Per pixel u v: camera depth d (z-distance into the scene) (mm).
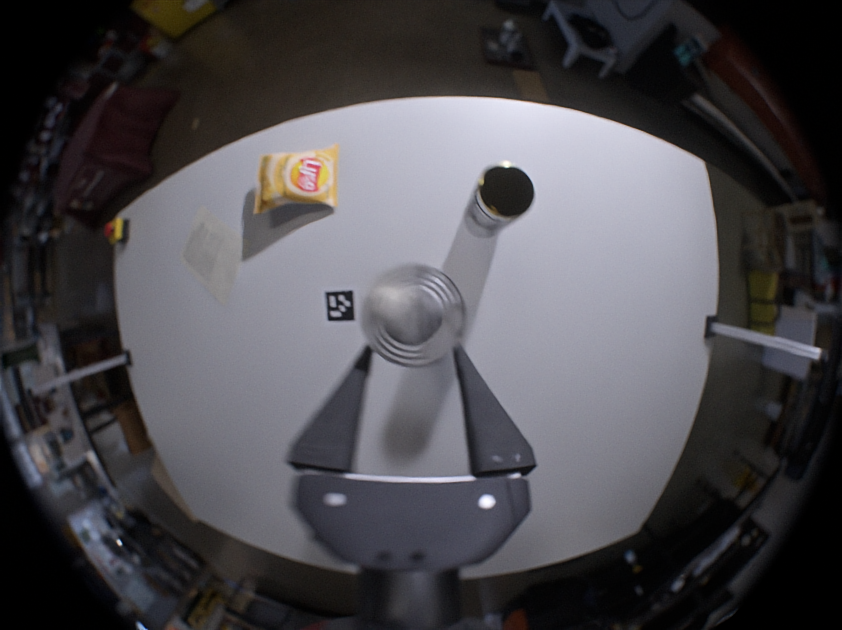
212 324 432
